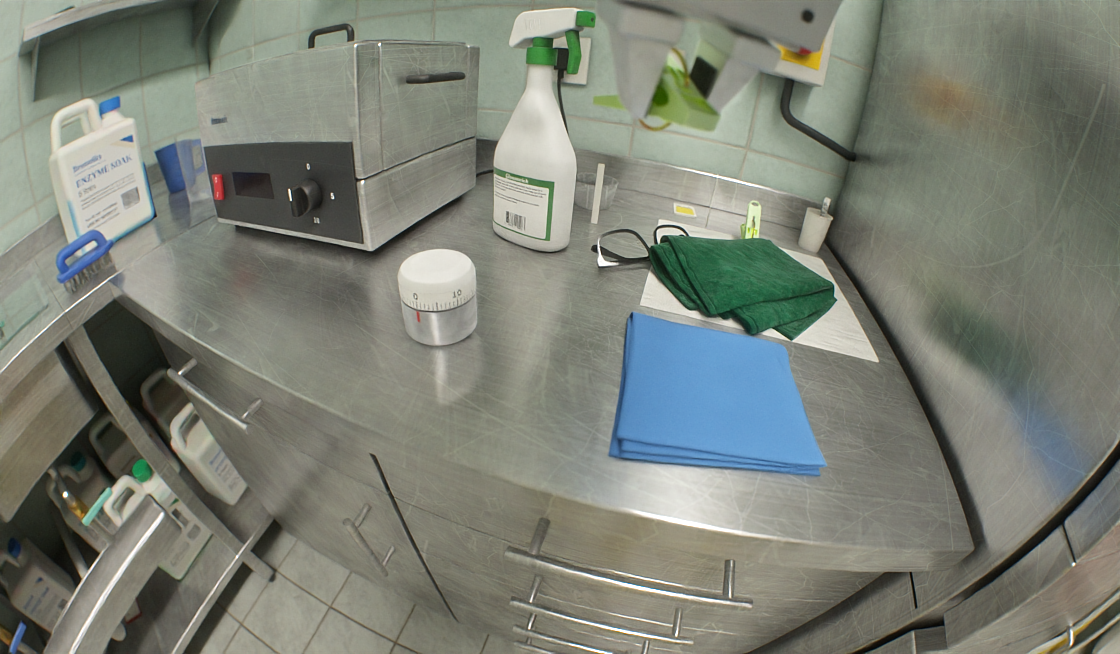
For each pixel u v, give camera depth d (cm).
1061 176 13.9
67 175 28.5
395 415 25.5
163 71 62.7
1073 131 11.6
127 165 41.4
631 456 24.4
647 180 69.8
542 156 40.9
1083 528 8.1
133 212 45.7
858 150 54.0
